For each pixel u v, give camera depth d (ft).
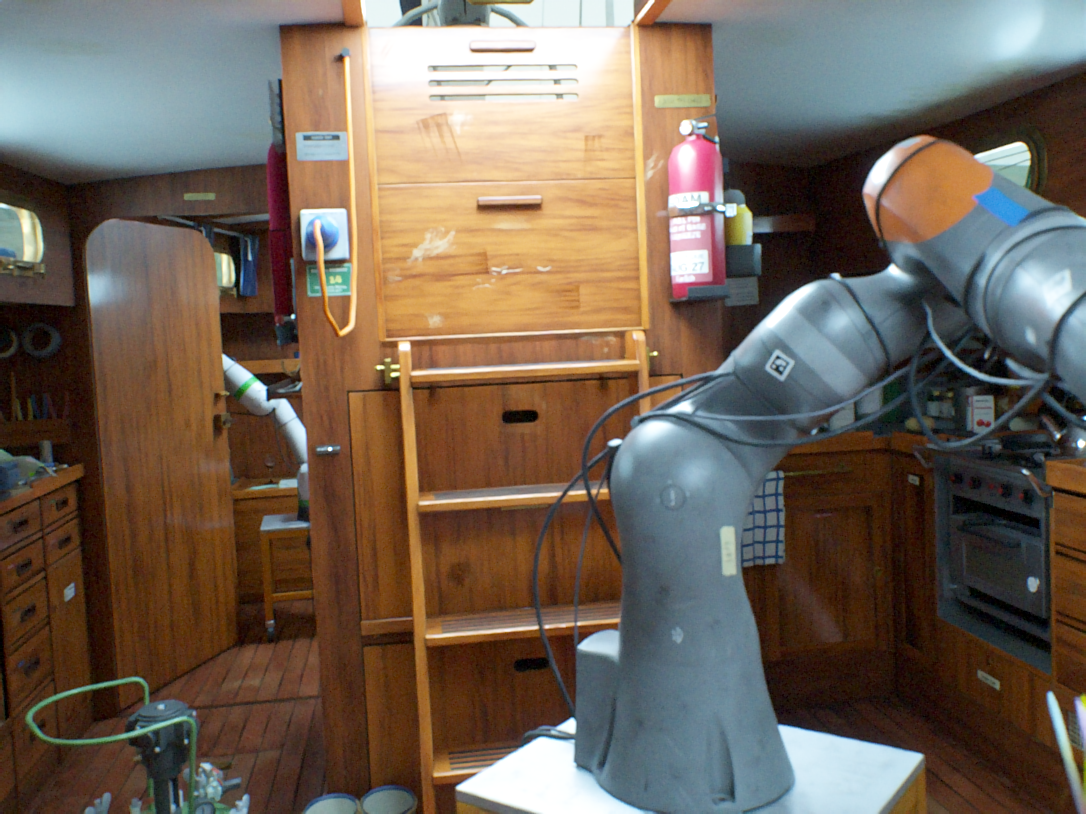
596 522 7.347
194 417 13.815
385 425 7.090
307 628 15.373
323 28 6.851
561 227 7.205
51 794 10.078
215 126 9.690
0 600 9.417
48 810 9.734
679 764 3.841
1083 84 8.106
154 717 6.475
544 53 7.107
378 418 7.080
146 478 12.777
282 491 16.896
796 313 3.793
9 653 9.548
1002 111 9.169
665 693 3.896
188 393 13.694
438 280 7.110
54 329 11.623
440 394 7.130
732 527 3.798
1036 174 8.656
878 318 3.728
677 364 7.351
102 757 10.918
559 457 7.278
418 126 7.020
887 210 3.579
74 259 11.694
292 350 18.639
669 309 7.315
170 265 13.378
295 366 18.064
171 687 13.025
